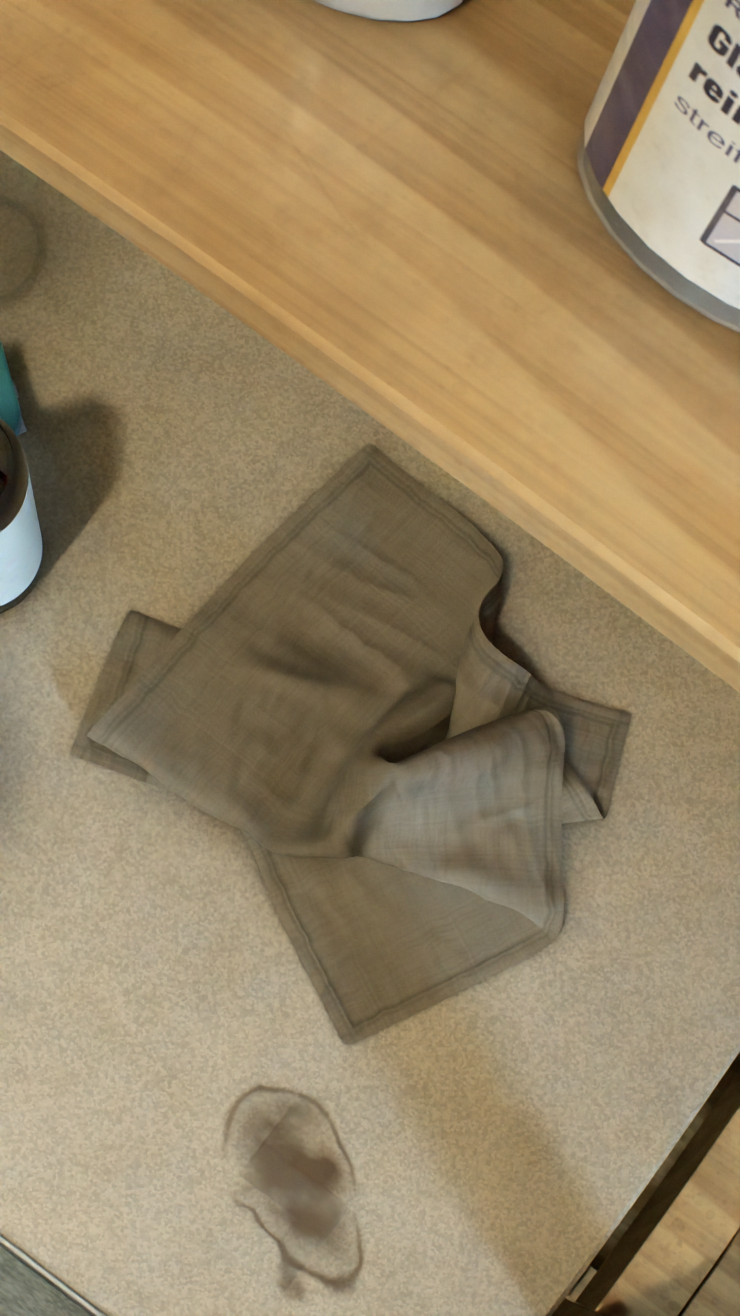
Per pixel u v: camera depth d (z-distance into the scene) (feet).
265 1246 2.221
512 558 2.508
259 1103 2.271
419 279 1.300
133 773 2.367
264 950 2.326
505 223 1.321
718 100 1.087
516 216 1.323
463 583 2.478
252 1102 2.270
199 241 1.290
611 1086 2.323
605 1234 2.268
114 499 2.471
